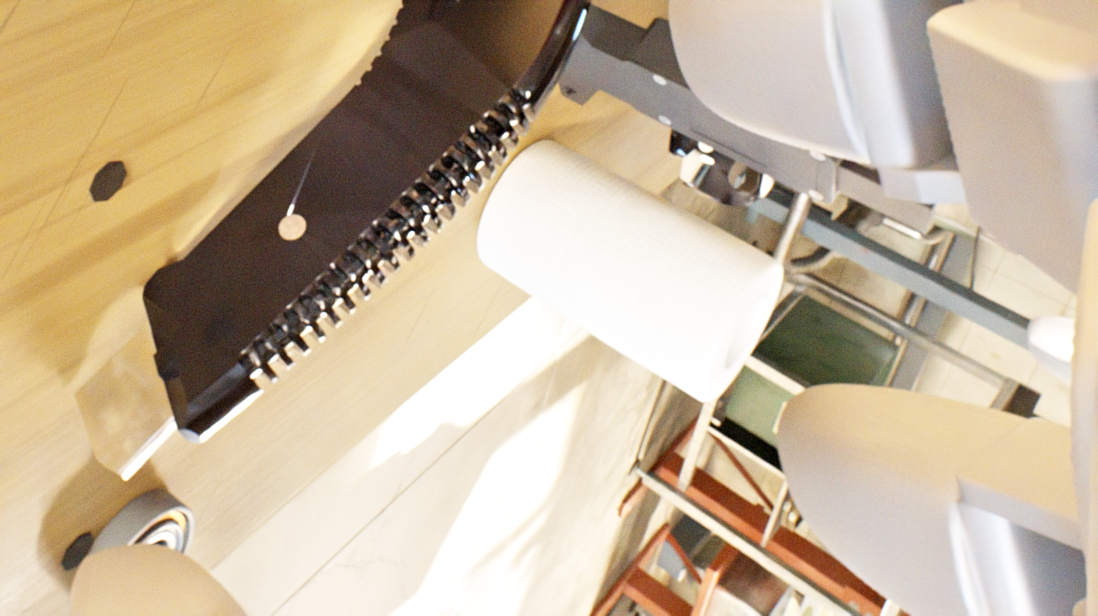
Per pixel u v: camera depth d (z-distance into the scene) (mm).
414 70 301
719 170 489
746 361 4177
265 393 351
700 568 5394
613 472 4436
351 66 316
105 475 307
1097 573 60
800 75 147
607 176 409
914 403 167
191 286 284
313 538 2749
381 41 322
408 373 420
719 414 4374
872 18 140
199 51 268
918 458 158
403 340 406
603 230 394
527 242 403
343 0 301
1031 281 4516
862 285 4887
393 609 3297
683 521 5554
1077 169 106
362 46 316
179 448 328
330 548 2839
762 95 154
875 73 141
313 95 308
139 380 280
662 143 520
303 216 287
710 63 161
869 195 353
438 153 288
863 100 143
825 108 146
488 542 3683
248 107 290
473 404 3165
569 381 3675
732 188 492
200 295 283
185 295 283
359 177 289
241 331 276
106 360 288
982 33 117
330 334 366
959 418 161
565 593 4568
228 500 359
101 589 121
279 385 355
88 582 124
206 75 273
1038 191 112
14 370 265
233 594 2560
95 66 246
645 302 383
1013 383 4228
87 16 238
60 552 305
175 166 278
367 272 283
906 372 4836
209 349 275
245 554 2531
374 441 2794
